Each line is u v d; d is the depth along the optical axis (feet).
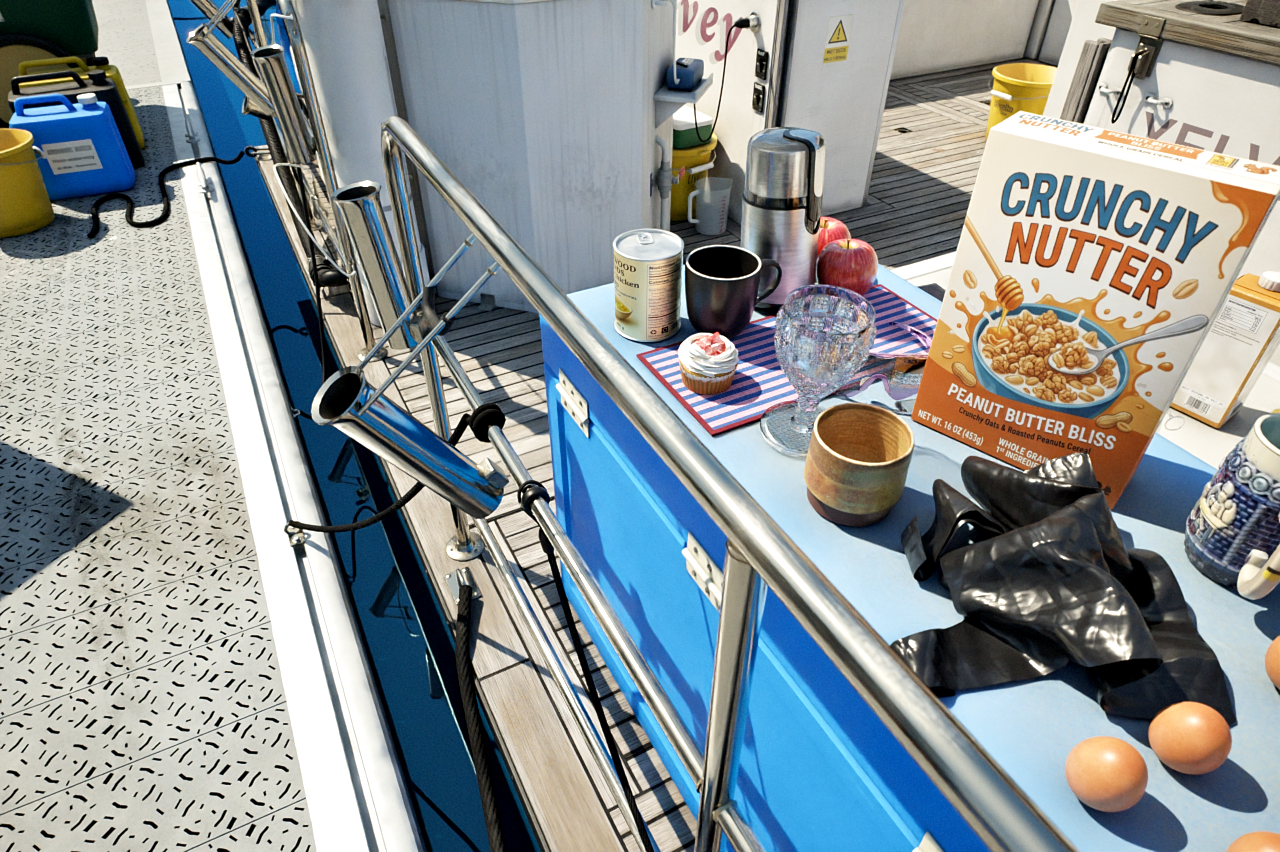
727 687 1.628
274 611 4.460
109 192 9.097
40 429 5.729
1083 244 2.115
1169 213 1.949
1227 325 3.363
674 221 8.552
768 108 7.520
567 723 3.928
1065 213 2.110
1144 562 2.087
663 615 3.161
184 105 11.913
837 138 8.147
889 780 1.954
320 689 4.073
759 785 2.775
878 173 9.655
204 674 4.149
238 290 7.339
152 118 11.209
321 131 5.362
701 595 2.746
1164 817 1.690
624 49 6.047
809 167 2.963
